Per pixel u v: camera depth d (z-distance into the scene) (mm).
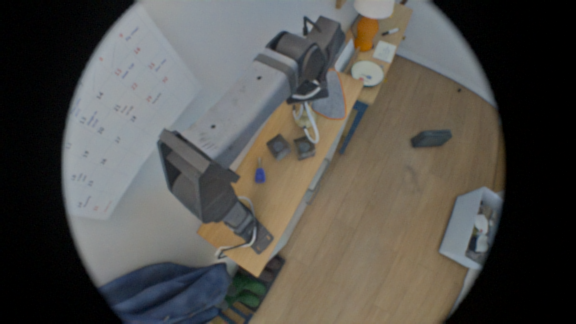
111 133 253
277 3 453
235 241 624
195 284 566
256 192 664
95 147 239
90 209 263
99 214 282
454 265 1350
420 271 1380
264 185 668
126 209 349
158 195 416
